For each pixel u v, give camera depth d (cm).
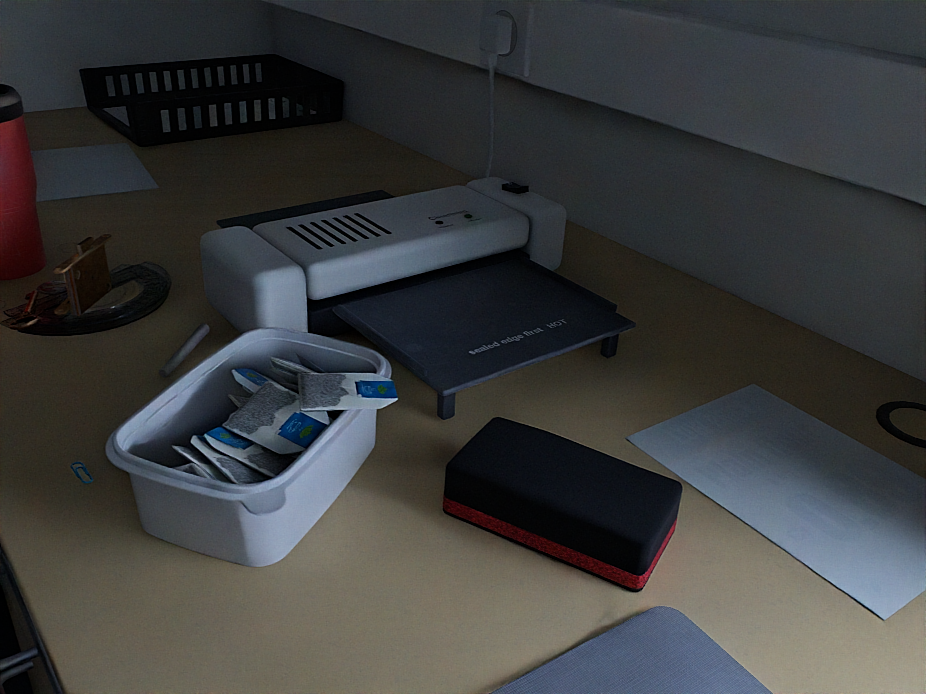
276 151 125.3
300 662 45.5
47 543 52.3
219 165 118.3
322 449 51.5
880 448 65.8
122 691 43.3
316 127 137.8
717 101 79.5
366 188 112.9
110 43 140.9
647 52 84.5
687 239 92.6
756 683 45.3
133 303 79.4
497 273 82.2
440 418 66.4
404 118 129.9
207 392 59.4
